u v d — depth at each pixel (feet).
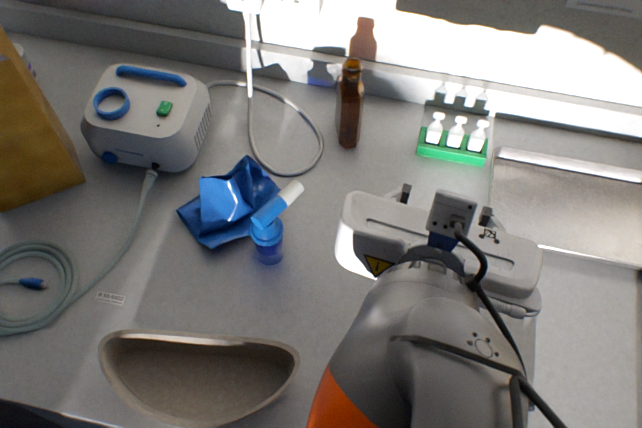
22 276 2.737
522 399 1.277
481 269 1.596
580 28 2.682
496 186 2.994
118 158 2.948
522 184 3.001
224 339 2.455
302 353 2.580
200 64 3.357
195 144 2.936
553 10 2.632
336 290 2.721
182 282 2.732
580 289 2.735
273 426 2.434
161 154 2.828
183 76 2.962
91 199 2.936
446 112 3.218
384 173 3.027
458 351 1.226
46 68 3.338
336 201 2.945
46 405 2.464
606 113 3.005
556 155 2.991
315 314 2.665
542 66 2.919
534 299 1.813
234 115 3.194
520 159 3.059
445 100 3.177
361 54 3.113
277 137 3.127
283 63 3.202
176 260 2.784
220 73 3.333
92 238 2.834
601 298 2.715
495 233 1.945
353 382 1.330
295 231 2.863
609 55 2.775
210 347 2.506
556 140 3.137
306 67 3.190
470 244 1.554
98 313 2.657
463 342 1.272
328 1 2.859
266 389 2.498
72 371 2.532
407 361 1.238
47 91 3.259
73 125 3.151
